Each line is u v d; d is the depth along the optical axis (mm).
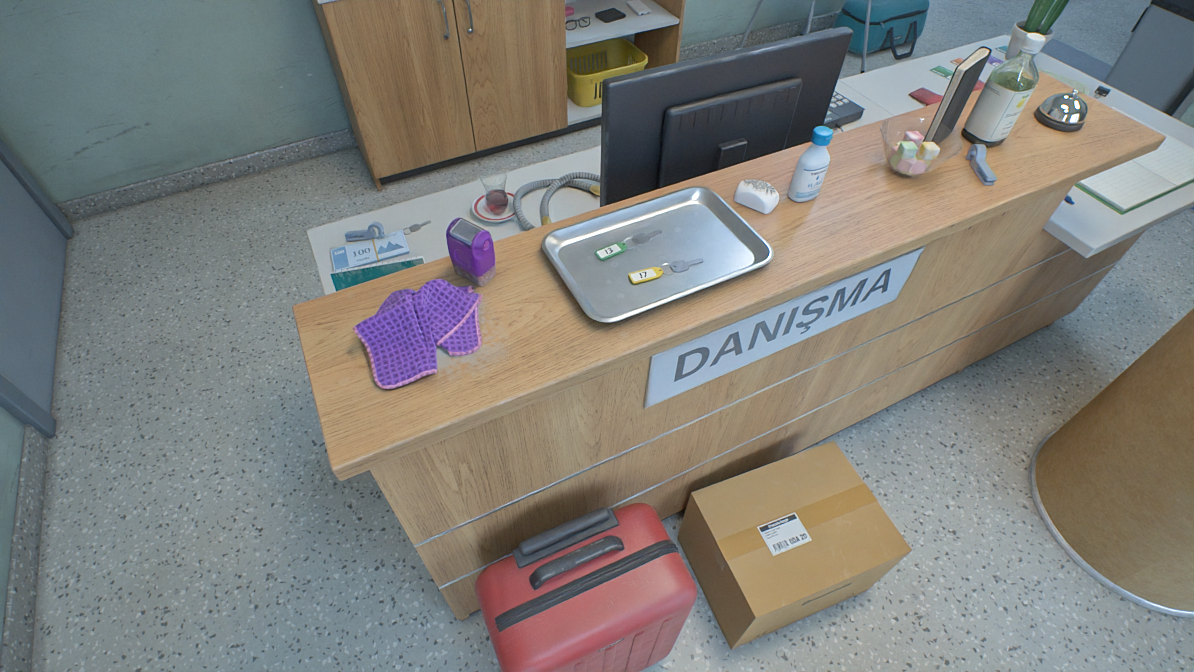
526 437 968
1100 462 1476
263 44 2401
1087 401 1912
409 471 886
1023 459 1781
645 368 985
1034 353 2040
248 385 1968
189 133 2504
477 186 1414
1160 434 1314
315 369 760
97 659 1440
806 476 1447
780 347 1150
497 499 1073
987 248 1287
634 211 937
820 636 1475
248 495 1719
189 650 1456
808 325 1138
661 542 1107
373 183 2668
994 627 1482
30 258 2102
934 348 1602
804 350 1222
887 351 1450
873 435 1839
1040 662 1429
